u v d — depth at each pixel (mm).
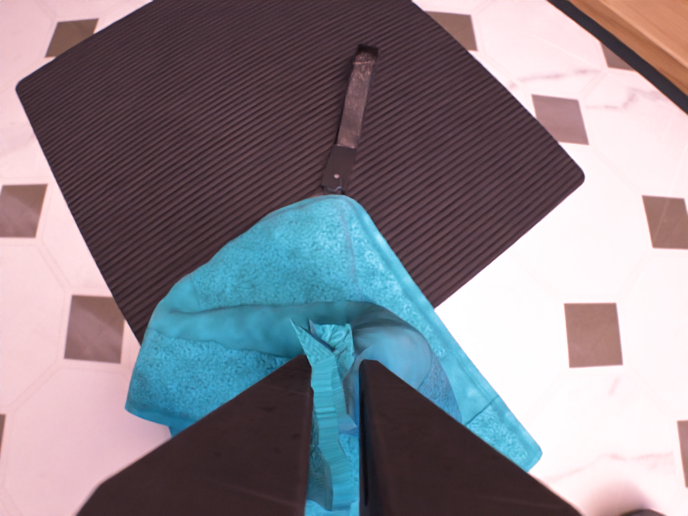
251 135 276
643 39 407
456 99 288
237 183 266
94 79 289
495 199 267
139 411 208
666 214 273
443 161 274
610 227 268
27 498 212
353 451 207
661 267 261
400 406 75
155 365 211
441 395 149
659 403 236
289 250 230
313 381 81
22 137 279
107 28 304
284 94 286
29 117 280
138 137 275
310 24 305
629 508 218
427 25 307
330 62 294
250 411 68
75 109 281
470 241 259
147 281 247
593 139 288
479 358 243
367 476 71
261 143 274
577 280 257
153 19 306
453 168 272
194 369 210
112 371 236
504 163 275
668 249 265
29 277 250
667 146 289
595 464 225
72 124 278
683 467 225
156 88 286
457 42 303
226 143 274
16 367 233
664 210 273
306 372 86
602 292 255
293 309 219
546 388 238
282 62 294
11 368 233
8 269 251
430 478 54
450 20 315
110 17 312
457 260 255
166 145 273
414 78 292
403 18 309
